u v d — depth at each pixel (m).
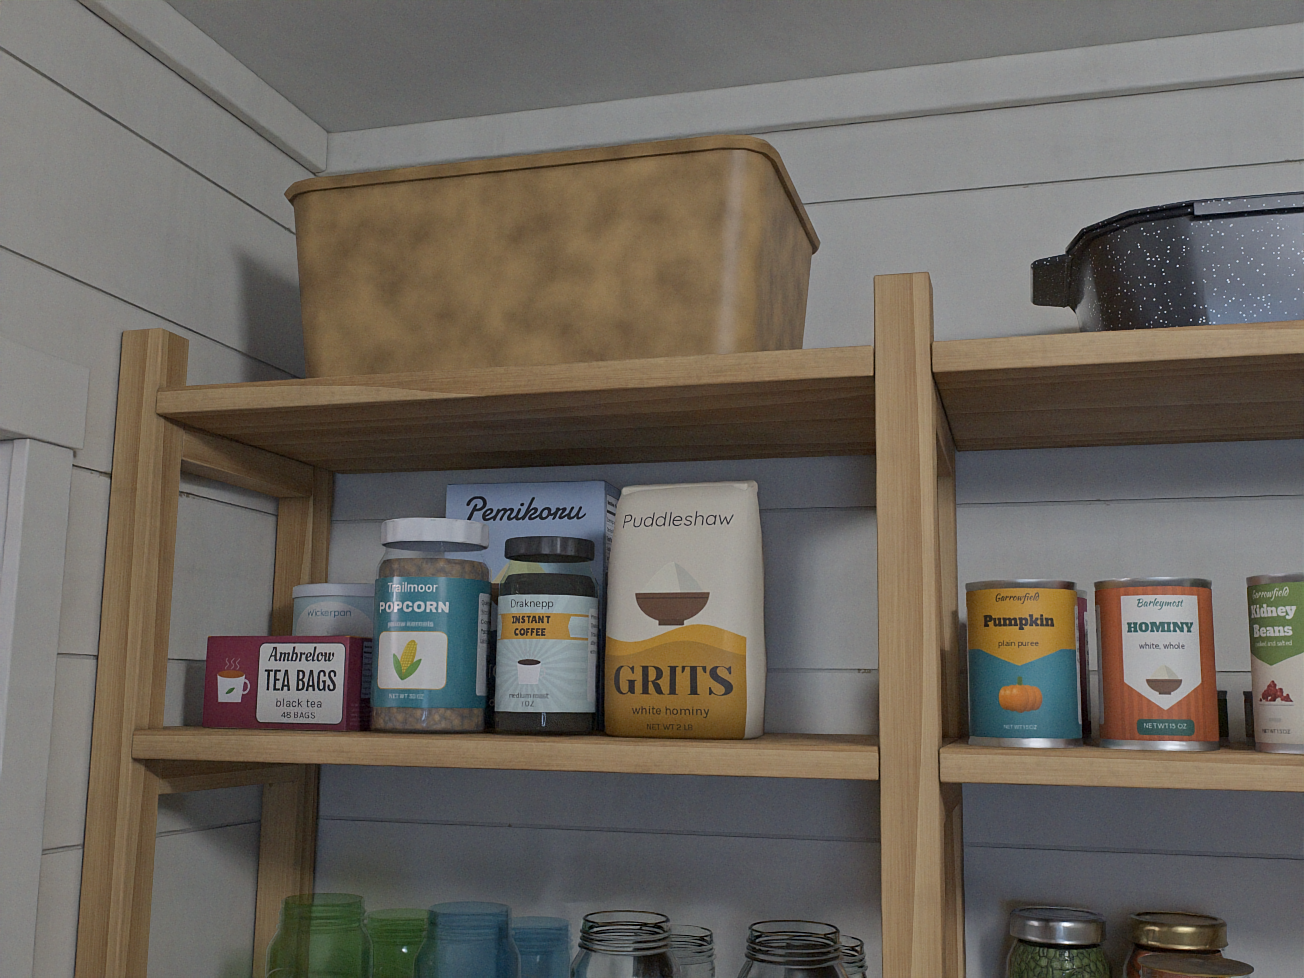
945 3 1.116
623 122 1.295
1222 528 1.107
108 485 1.064
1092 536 1.135
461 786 1.257
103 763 1.024
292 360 1.338
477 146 1.336
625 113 1.296
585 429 1.098
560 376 0.966
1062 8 1.121
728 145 0.975
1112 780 0.823
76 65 1.041
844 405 0.996
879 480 0.893
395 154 1.361
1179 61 1.157
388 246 1.050
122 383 1.073
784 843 1.167
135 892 1.018
